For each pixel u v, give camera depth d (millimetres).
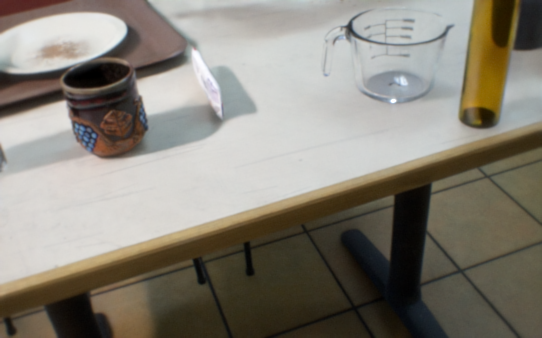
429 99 769
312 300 1488
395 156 670
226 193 634
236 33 982
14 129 773
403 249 1299
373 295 1488
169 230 591
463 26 951
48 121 784
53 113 801
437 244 1624
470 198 1770
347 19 1002
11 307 545
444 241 1629
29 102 832
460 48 886
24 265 562
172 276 1585
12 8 1452
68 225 607
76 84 700
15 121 790
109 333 1421
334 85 815
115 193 646
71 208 629
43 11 1075
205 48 941
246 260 1550
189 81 852
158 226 597
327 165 664
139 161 694
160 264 586
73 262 562
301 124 738
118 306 1509
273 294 1512
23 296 544
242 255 1634
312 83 823
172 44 924
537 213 1696
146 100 814
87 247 578
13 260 569
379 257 1539
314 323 1430
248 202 620
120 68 707
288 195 625
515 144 695
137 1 1077
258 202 618
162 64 904
